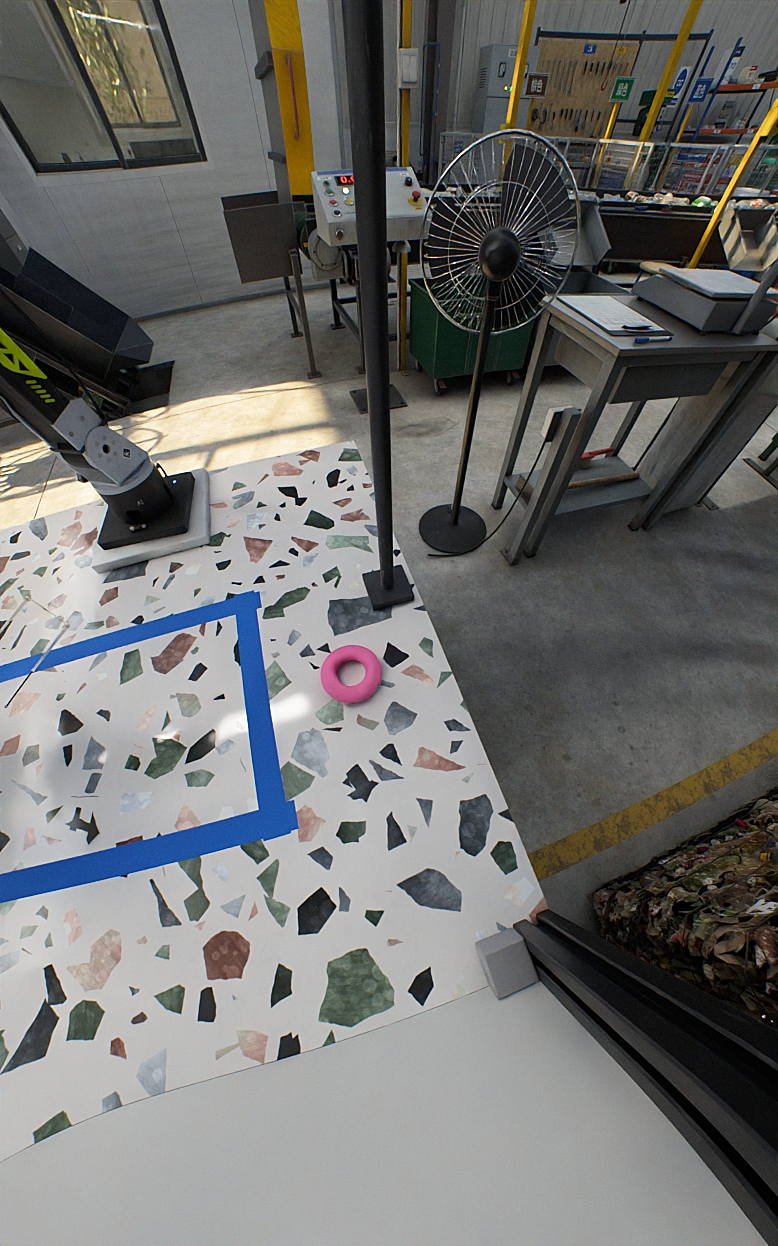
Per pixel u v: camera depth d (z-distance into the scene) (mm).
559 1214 105
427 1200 121
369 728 398
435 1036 234
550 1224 104
